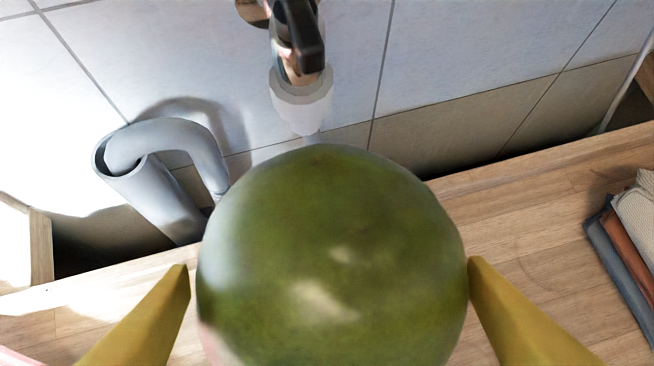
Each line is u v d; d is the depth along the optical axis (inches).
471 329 14.32
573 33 15.62
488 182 15.31
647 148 16.74
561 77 18.43
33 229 15.94
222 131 15.08
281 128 15.96
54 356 14.08
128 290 14.85
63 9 9.29
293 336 3.38
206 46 11.36
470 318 14.44
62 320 14.49
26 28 9.45
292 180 3.78
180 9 10.11
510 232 15.53
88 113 12.41
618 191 16.09
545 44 15.77
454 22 13.26
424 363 3.68
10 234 15.61
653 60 18.52
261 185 3.87
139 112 12.98
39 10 9.16
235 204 3.93
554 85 18.92
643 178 13.99
